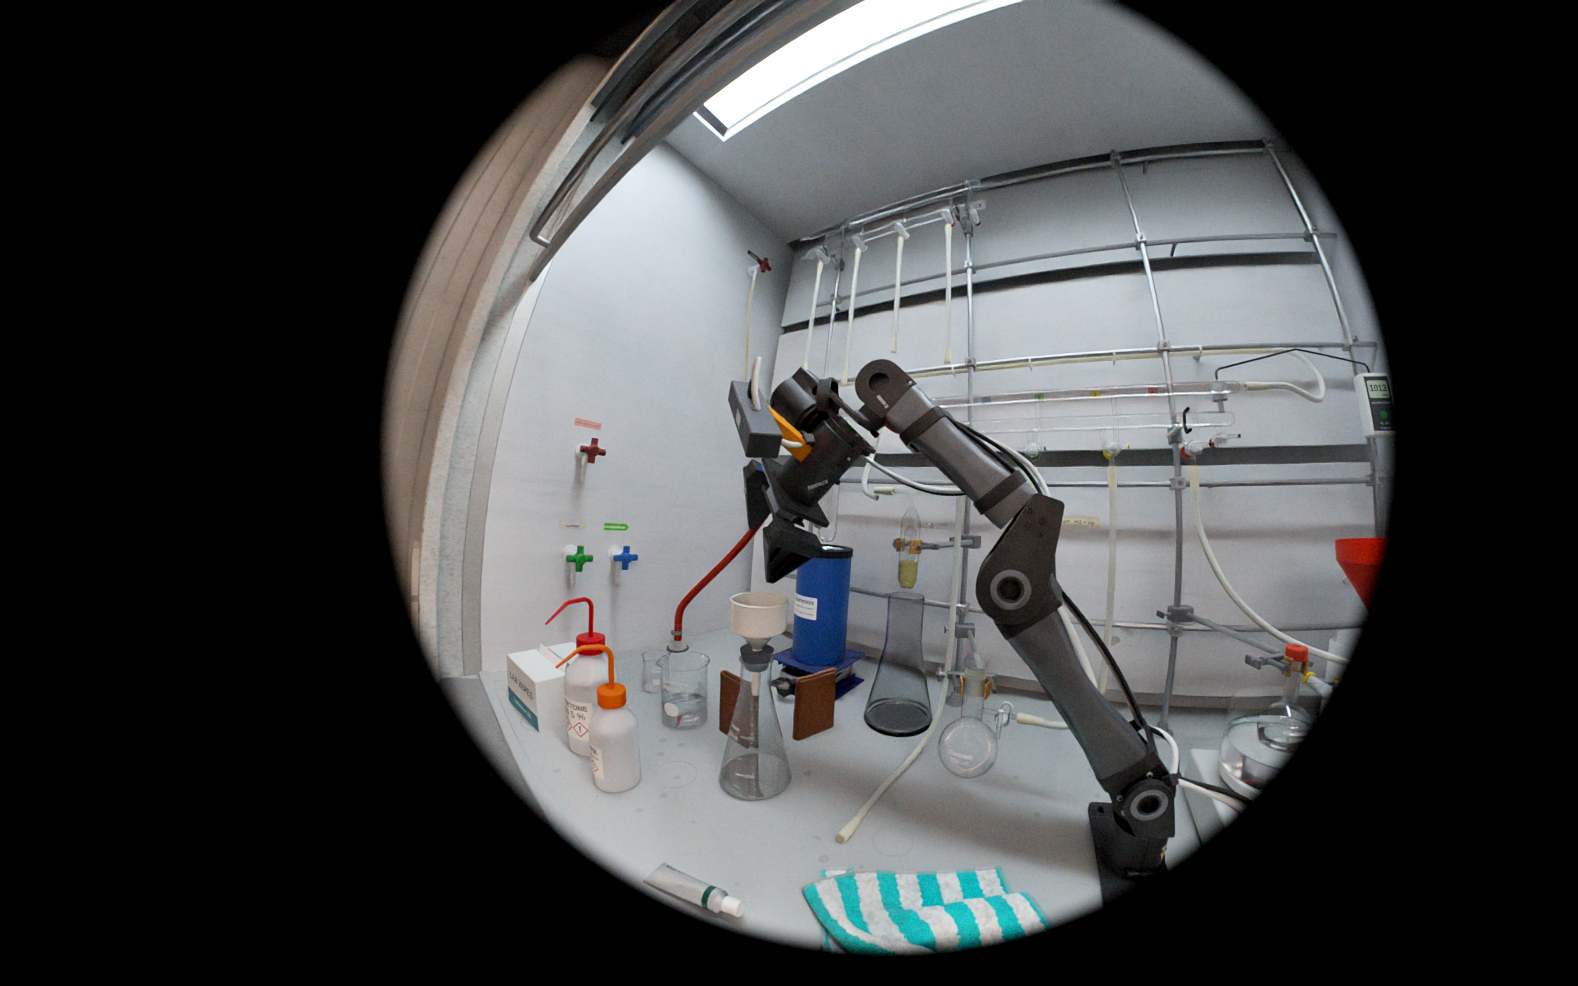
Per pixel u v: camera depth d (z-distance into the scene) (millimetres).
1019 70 572
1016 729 545
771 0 443
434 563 364
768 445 311
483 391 476
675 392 862
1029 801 363
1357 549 296
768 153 836
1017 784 400
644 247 756
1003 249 856
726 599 980
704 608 910
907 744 505
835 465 404
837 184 954
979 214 907
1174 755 245
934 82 628
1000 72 584
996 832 314
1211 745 407
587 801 271
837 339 1047
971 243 902
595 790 292
